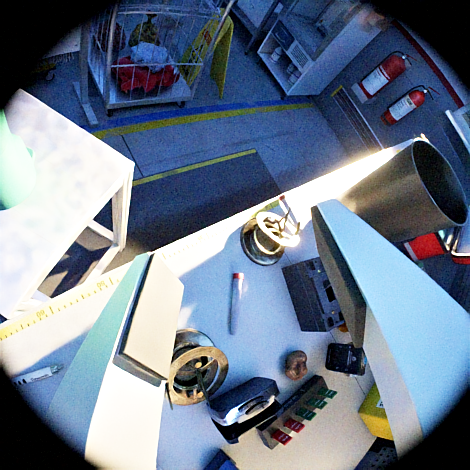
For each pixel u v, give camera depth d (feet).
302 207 2.146
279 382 1.536
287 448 1.410
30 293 1.398
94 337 0.172
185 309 1.412
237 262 1.670
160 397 0.187
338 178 2.553
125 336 0.168
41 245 1.417
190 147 5.377
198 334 1.371
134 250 4.141
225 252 1.651
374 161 3.094
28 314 1.039
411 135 6.662
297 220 1.990
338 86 7.668
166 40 6.148
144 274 0.215
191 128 5.559
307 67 6.416
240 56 7.440
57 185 1.566
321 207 0.198
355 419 1.716
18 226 1.377
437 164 1.741
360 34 5.695
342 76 7.414
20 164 1.293
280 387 1.527
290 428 1.315
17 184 1.318
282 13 6.047
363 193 1.687
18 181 1.316
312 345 1.744
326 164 7.613
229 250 1.670
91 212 1.659
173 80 4.842
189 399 1.136
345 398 1.734
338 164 7.948
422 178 1.875
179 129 5.392
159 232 4.444
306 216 2.134
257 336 1.568
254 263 1.731
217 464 1.137
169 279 0.247
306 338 1.739
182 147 5.278
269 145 6.625
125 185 2.032
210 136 5.747
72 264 3.617
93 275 3.334
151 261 0.227
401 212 1.459
